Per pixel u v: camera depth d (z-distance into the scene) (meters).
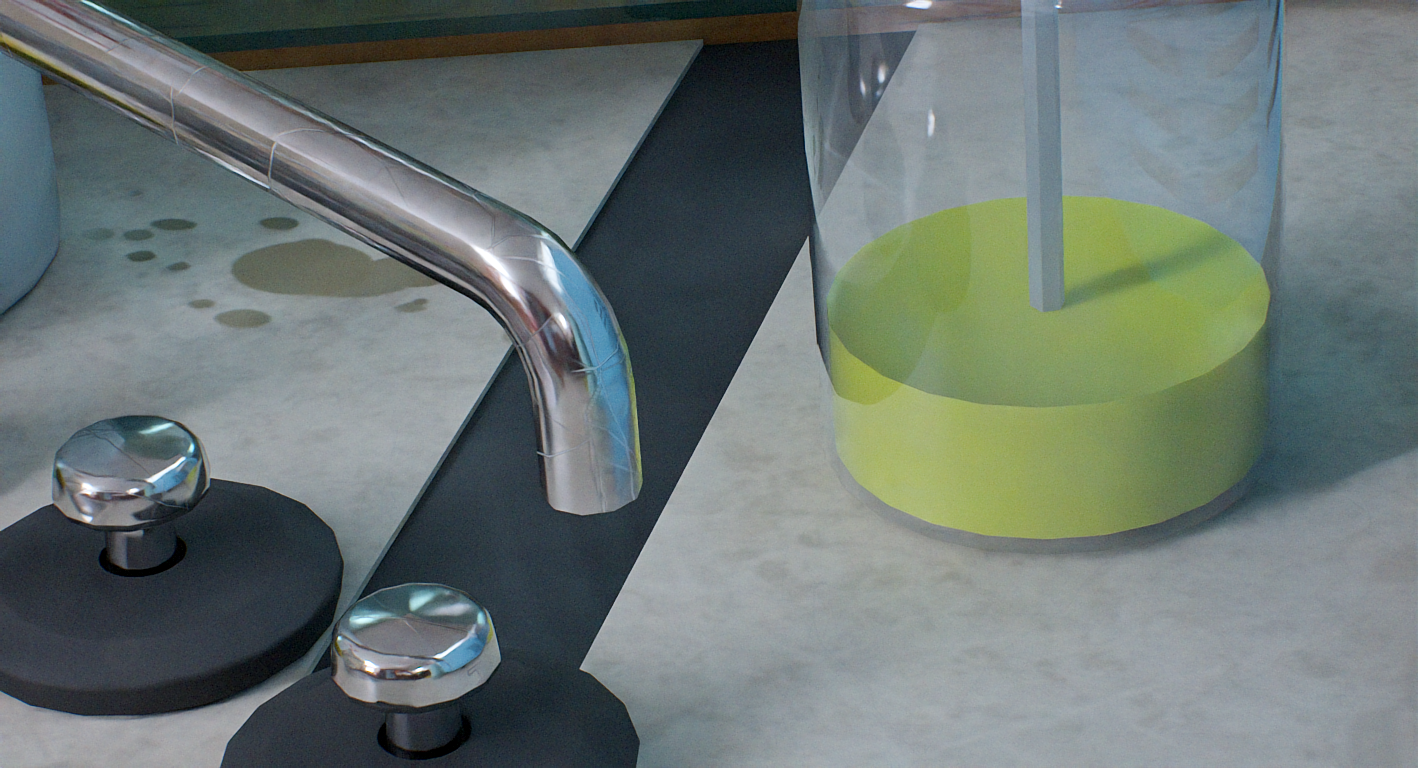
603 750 0.521
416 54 0.720
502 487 0.596
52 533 0.572
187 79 0.494
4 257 0.642
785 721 0.538
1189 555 0.566
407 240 0.468
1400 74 0.691
